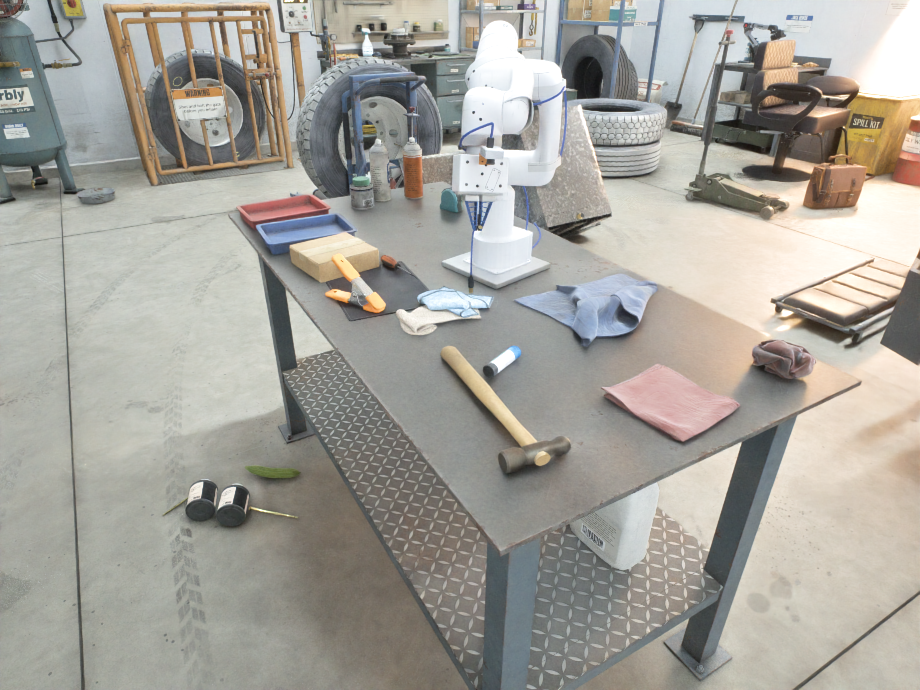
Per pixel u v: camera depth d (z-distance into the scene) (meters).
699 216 4.668
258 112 5.822
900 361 2.825
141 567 1.818
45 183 5.496
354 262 1.537
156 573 1.799
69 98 5.516
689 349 1.222
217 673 1.534
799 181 5.529
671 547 1.498
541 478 0.898
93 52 5.458
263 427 2.405
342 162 4.230
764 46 5.268
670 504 2.037
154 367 2.794
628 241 4.201
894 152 5.647
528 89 1.135
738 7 6.872
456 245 1.731
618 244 4.151
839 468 2.190
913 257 3.935
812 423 2.419
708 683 1.509
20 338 3.033
